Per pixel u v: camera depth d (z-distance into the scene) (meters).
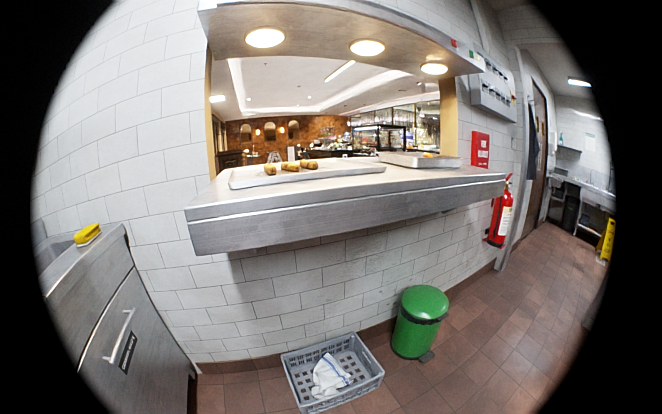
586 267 0.883
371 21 0.416
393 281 0.978
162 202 0.540
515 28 0.675
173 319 0.650
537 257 1.444
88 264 0.270
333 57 0.712
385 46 0.563
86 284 0.250
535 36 0.537
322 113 9.313
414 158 0.618
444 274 1.149
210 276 0.663
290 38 0.522
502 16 0.716
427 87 3.946
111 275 0.378
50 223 0.304
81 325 0.178
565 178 1.650
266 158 9.564
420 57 0.628
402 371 0.820
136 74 0.377
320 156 4.274
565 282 0.921
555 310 0.742
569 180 1.571
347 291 0.890
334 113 9.433
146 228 0.536
